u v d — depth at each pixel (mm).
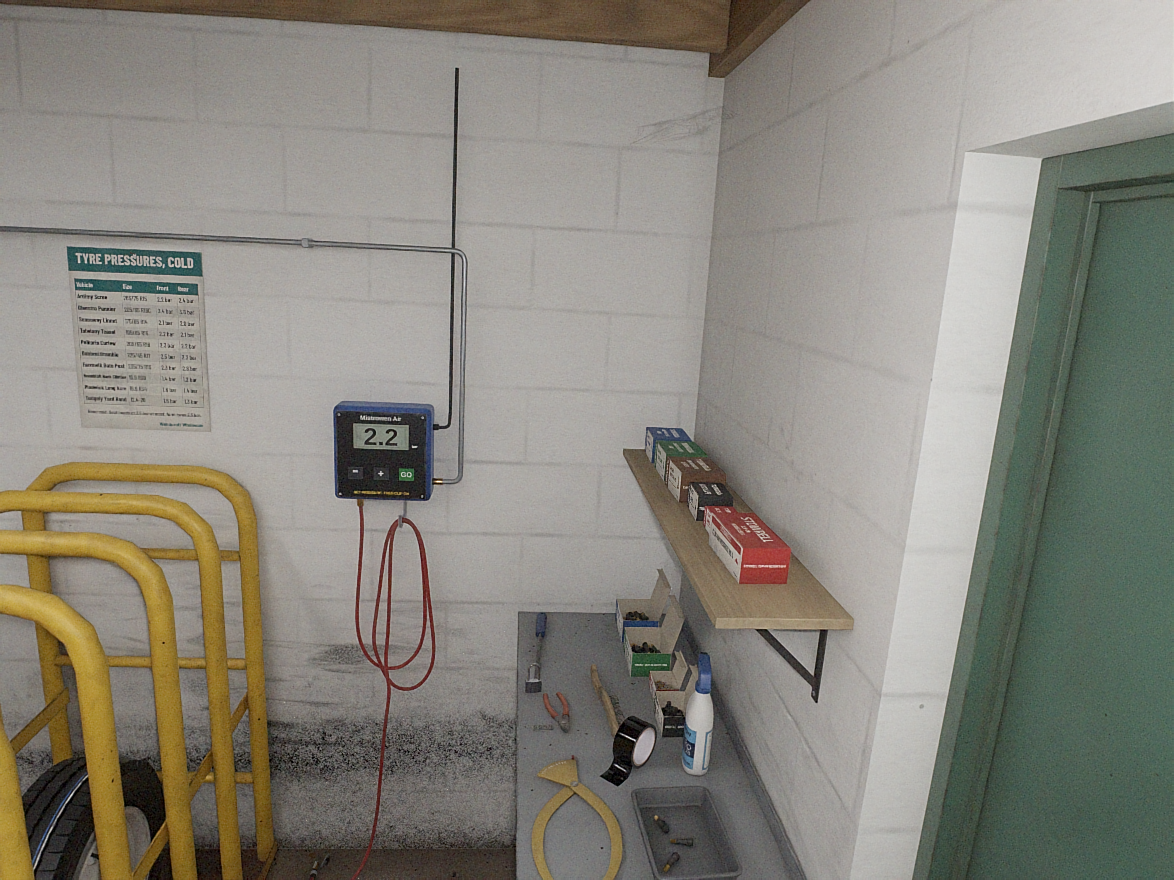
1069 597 932
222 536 2253
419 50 1998
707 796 1515
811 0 1445
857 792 1146
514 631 2396
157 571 1640
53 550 1594
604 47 2032
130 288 2072
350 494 2142
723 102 2079
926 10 1020
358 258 2105
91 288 2063
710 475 1725
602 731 1775
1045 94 778
